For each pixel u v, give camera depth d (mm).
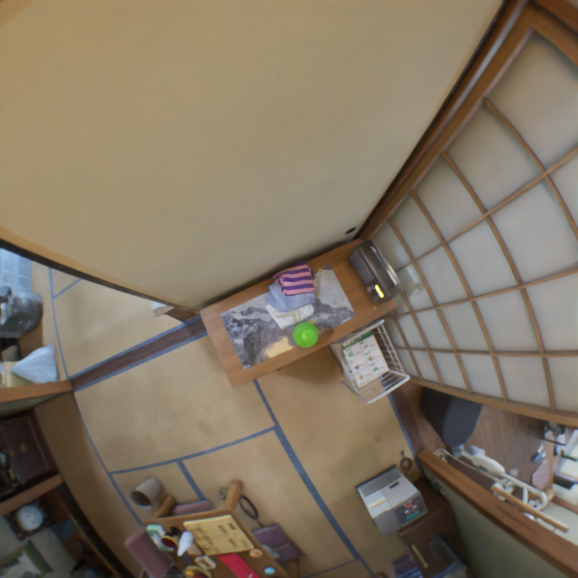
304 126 344
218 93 225
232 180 404
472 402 1251
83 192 244
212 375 1719
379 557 1254
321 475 1535
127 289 573
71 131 160
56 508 1103
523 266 417
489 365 638
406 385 1712
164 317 1811
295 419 1652
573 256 265
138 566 1097
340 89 286
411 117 404
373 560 1246
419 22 171
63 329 1747
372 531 1362
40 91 97
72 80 112
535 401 430
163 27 118
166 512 1222
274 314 1022
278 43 184
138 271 527
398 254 1000
